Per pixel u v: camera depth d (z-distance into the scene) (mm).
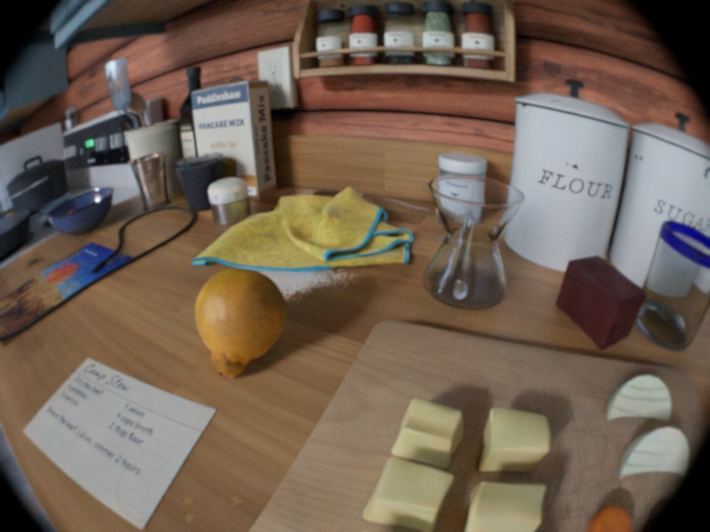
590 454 148
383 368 229
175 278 382
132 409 214
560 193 326
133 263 422
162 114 760
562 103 287
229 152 591
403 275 371
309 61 517
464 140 523
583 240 336
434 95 502
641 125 282
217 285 234
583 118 274
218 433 205
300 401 231
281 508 144
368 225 443
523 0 351
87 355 262
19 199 749
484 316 303
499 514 111
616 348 245
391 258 386
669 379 177
